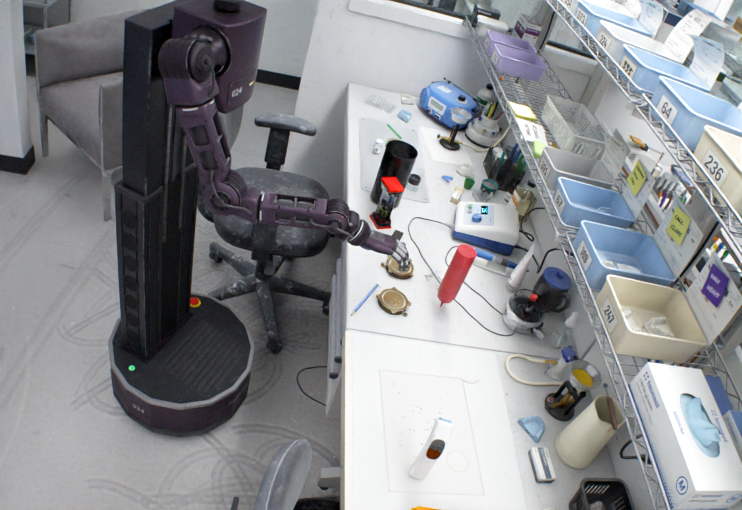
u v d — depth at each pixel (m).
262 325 2.490
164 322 1.938
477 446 1.282
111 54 2.750
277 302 2.608
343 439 1.232
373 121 2.277
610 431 1.210
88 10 3.669
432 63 2.475
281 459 1.112
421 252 1.751
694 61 1.132
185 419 1.890
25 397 1.944
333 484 1.976
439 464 1.225
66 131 2.609
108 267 2.501
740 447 0.831
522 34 2.164
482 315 1.614
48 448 1.835
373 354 1.409
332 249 2.962
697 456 0.793
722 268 0.997
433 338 1.504
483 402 1.380
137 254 1.629
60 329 2.199
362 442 1.222
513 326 1.585
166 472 1.901
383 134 2.219
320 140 2.728
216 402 1.904
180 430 1.927
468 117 2.215
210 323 2.113
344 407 1.283
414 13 2.312
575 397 1.366
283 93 4.059
